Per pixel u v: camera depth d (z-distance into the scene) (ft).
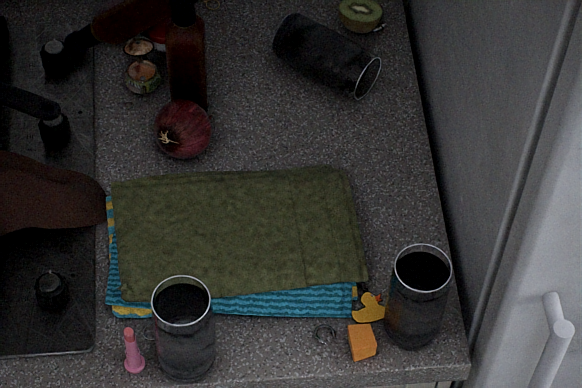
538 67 3.581
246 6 5.577
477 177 4.482
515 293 4.132
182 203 4.814
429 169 5.105
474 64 4.410
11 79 5.276
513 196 4.009
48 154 5.063
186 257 4.679
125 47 5.193
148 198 4.822
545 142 3.559
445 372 4.644
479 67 4.335
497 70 4.076
